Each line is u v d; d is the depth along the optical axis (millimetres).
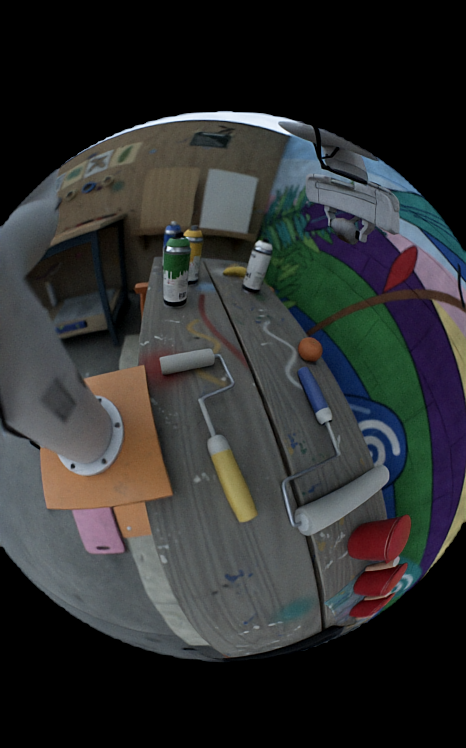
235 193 846
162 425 280
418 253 219
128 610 240
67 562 316
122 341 1222
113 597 283
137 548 553
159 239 1113
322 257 733
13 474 450
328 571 161
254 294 582
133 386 273
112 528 561
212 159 529
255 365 390
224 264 724
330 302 781
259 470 267
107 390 259
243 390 347
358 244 490
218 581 153
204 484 242
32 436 91
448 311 192
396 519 133
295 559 183
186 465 253
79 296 1140
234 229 1107
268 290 633
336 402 379
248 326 465
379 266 441
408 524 111
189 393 322
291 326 513
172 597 408
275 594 139
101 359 1098
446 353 249
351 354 719
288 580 157
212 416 306
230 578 158
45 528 388
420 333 356
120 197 642
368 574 115
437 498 195
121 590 348
